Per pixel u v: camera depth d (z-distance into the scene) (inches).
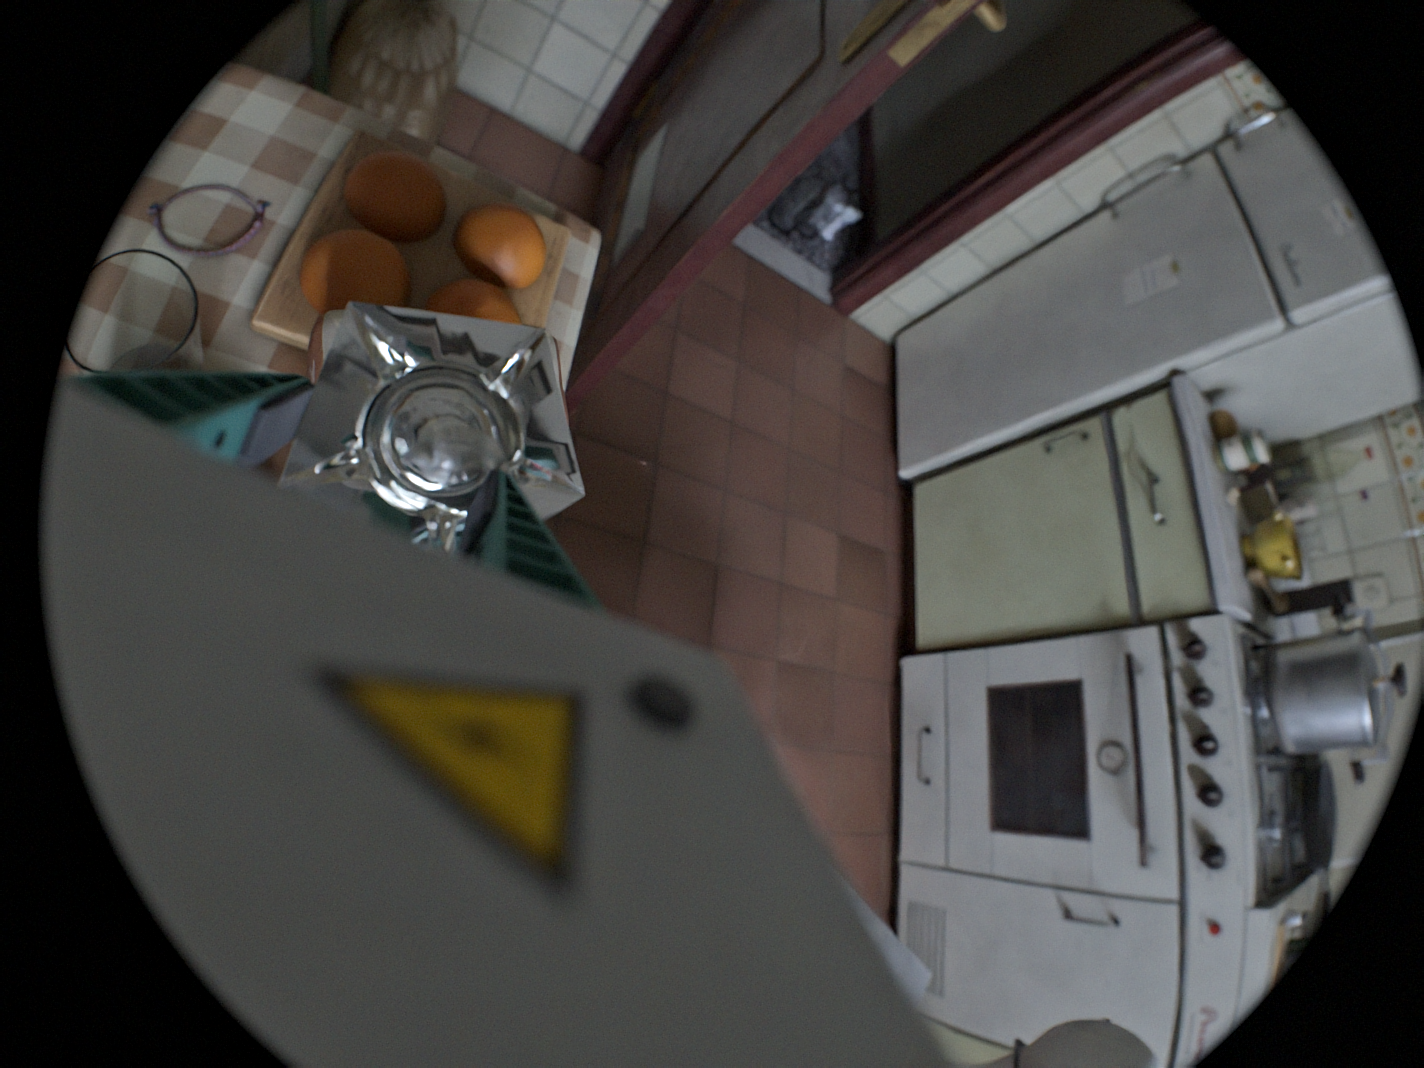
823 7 25.95
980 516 63.11
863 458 74.32
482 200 17.75
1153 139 50.95
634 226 42.95
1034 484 58.84
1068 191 58.15
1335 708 35.46
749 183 26.78
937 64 83.87
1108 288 55.91
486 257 16.59
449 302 15.26
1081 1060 14.51
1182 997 35.36
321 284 13.69
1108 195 57.77
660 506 55.13
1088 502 53.66
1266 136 44.47
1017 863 48.83
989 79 73.22
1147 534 48.48
